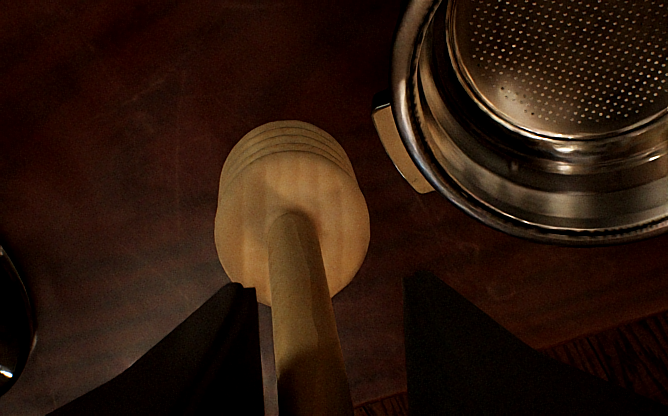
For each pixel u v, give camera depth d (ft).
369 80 0.732
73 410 0.241
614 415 0.217
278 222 0.511
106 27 0.742
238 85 0.750
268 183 0.521
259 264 0.529
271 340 0.865
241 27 0.727
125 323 0.880
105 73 0.761
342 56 0.726
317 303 0.410
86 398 0.248
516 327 0.821
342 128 0.755
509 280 0.800
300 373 0.352
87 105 0.777
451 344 0.271
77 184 0.815
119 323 0.881
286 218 0.511
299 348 0.370
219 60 0.742
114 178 0.807
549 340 0.823
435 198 0.773
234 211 0.523
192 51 0.742
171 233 0.825
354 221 0.528
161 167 0.795
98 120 0.782
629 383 3.623
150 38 0.741
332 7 0.709
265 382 0.890
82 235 0.839
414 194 0.774
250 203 0.522
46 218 0.836
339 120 0.752
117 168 0.802
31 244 0.852
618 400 0.225
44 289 0.874
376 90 0.736
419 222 0.786
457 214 0.777
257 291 0.533
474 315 0.294
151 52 0.747
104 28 0.743
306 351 0.367
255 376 0.335
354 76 0.733
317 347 0.370
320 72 0.735
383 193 0.777
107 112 0.778
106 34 0.745
